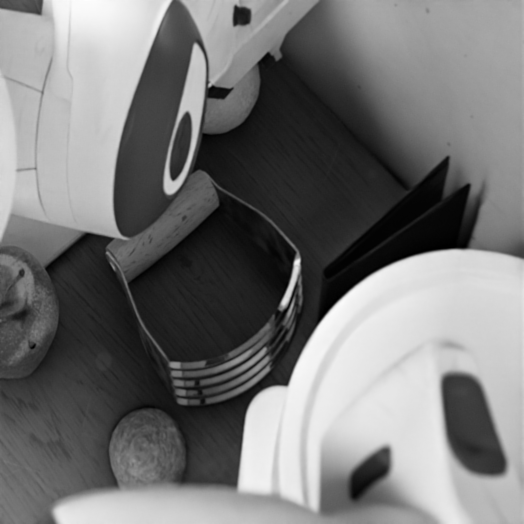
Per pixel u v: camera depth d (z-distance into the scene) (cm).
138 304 95.5
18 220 98.9
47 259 97.3
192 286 95.3
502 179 86.6
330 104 102.2
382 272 73.1
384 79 92.9
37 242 97.9
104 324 95.3
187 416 91.5
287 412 70.8
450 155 90.7
